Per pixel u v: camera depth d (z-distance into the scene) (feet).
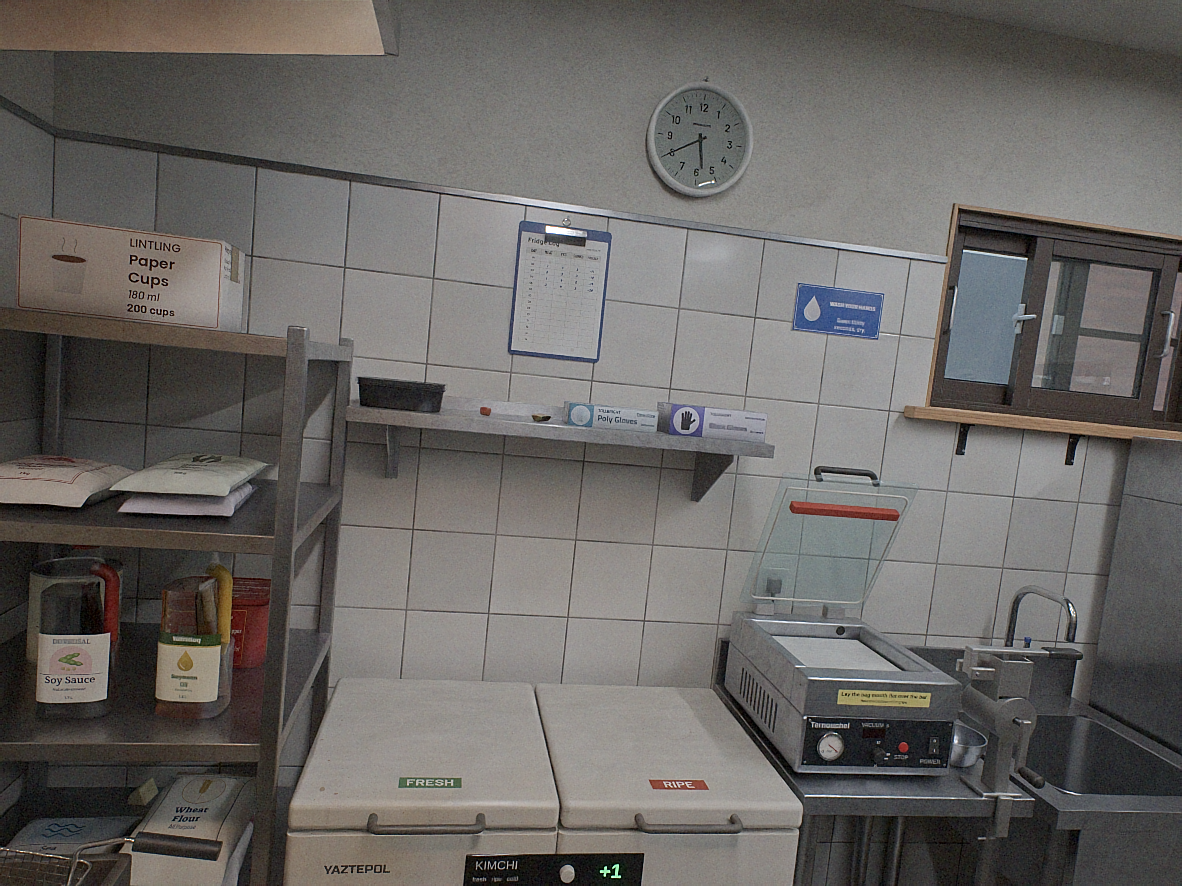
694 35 6.168
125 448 5.787
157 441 5.817
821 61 6.360
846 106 6.436
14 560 5.436
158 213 5.653
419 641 6.308
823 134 6.429
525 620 6.437
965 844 7.381
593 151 6.135
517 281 6.105
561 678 6.543
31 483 4.255
